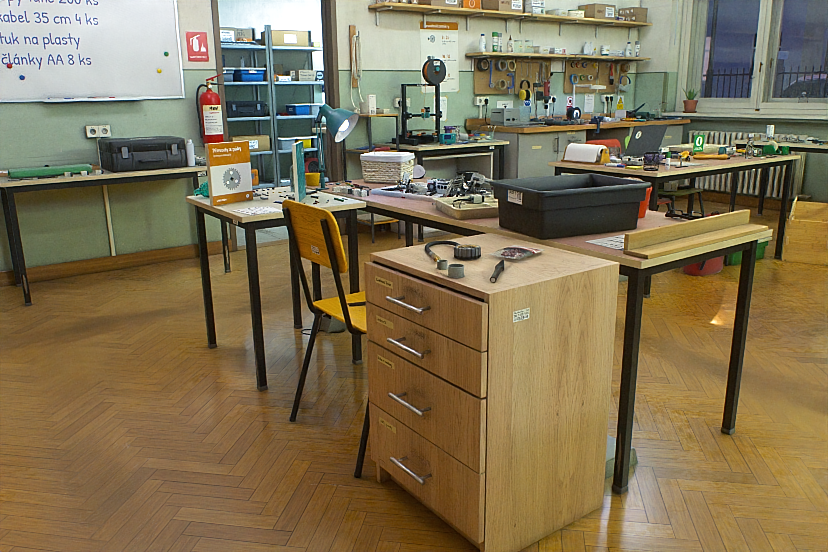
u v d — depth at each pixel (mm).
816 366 2842
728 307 3637
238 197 2819
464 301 1525
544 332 1612
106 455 2223
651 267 1831
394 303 1691
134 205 4654
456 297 1547
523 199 2036
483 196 2432
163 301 3907
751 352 3008
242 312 3686
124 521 1872
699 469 2086
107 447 2274
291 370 2897
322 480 2064
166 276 4454
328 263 2054
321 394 2660
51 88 4203
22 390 2730
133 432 2375
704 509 1885
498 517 1654
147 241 4755
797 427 2331
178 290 4126
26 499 1979
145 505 1946
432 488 1766
